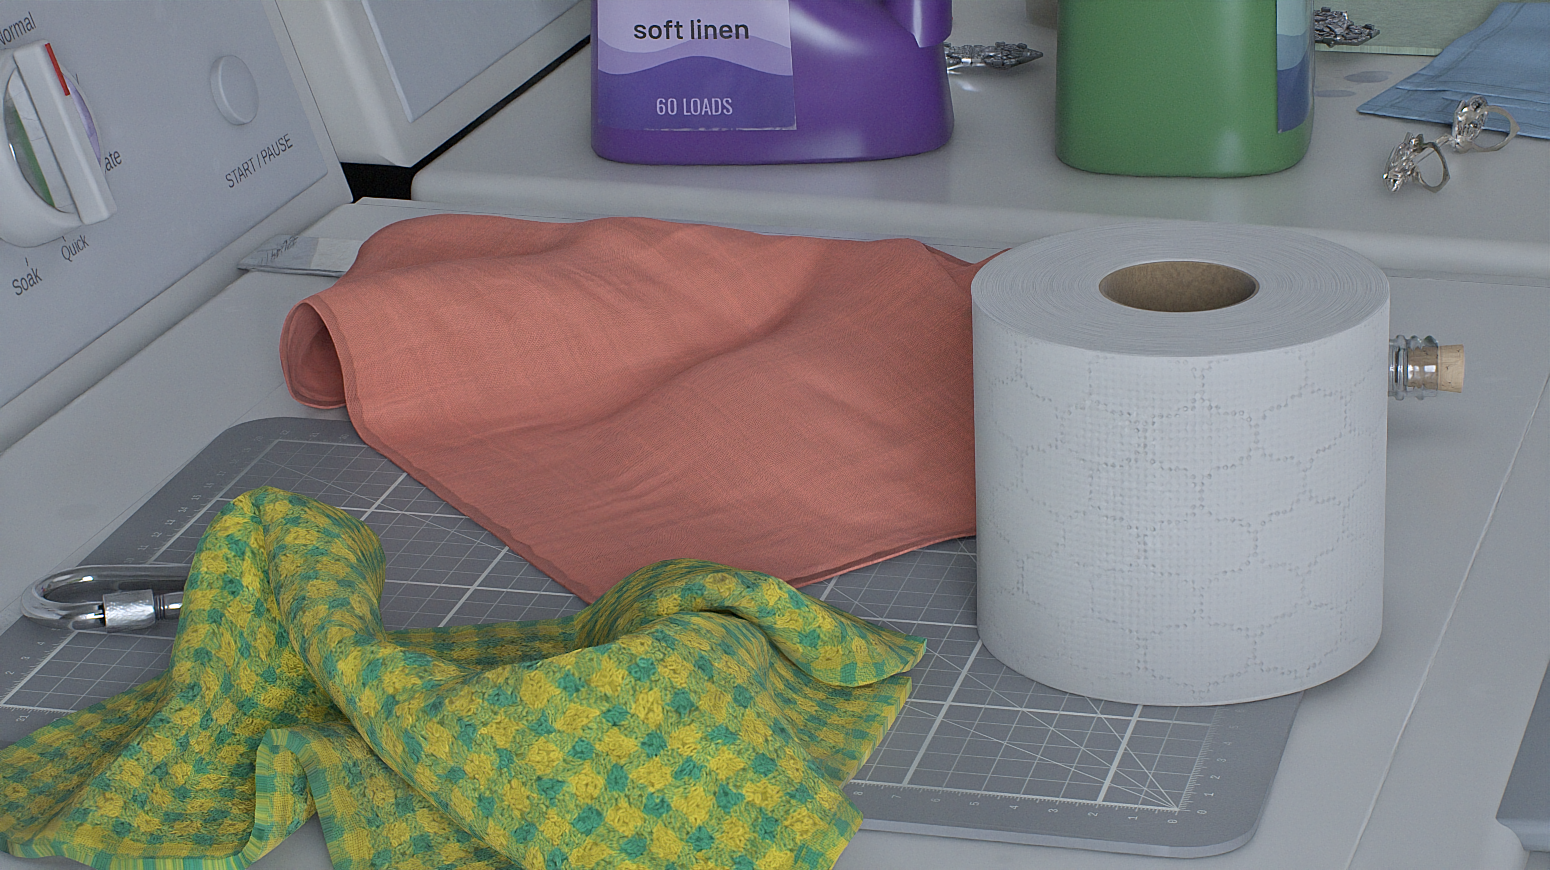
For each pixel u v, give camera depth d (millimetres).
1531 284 1395
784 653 1042
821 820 934
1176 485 1018
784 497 1178
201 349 1343
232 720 1028
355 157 1570
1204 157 1518
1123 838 972
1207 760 1011
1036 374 1025
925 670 1068
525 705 933
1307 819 986
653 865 924
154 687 1062
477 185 1558
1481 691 1055
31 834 988
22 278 1314
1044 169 1540
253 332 1357
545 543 1157
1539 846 982
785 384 1222
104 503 1214
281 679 1041
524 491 1196
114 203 1318
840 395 1220
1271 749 1016
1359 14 1722
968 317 1240
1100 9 1508
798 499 1176
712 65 1544
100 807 985
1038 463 1034
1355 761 1015
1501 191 1495
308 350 1314
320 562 1005
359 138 1565
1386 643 1083
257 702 1035
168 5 1439
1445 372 1217
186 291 1409
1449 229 1455
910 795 998
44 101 1304
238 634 1029
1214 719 1034
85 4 1389
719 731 936
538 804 934
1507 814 987
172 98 1426
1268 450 1018
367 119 1562
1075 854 973
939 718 1040
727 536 1157
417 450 1230
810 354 1239
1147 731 1028
